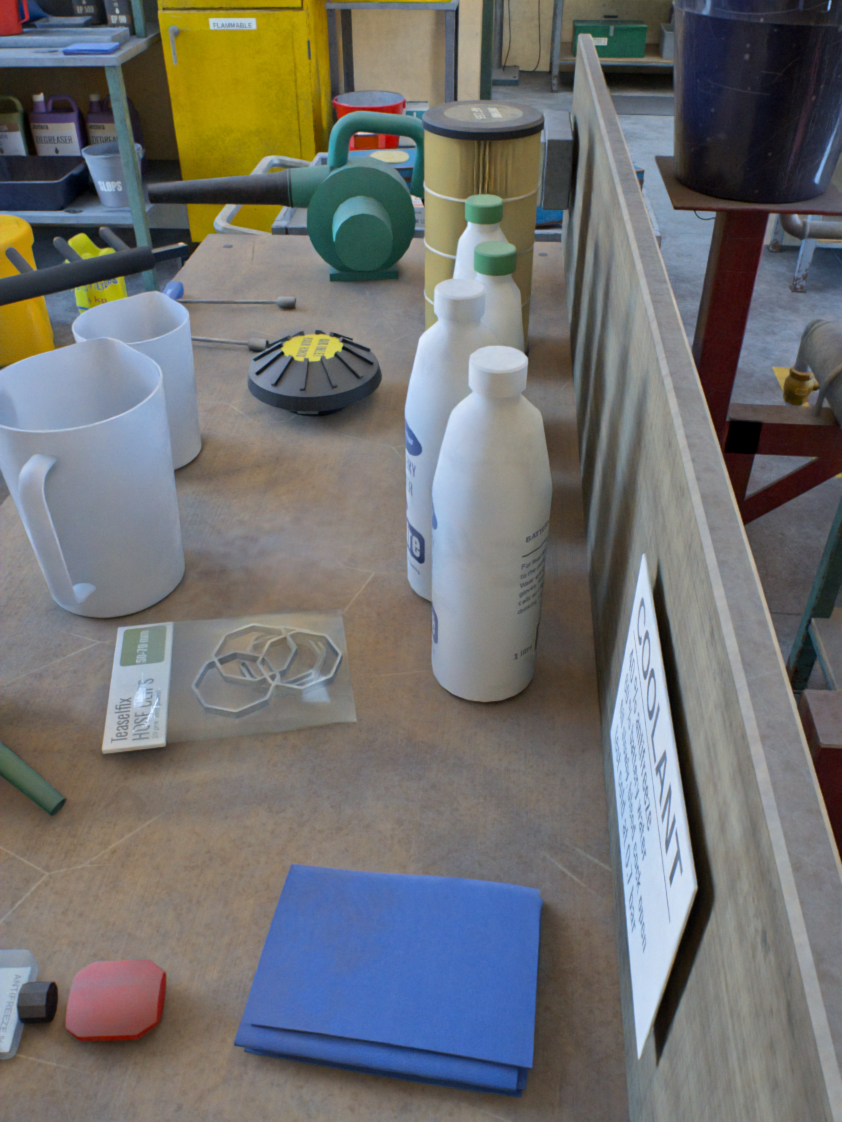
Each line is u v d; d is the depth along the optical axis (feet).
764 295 11.492
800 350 4.755
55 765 2.234
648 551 1.743
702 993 1.161
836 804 2.447
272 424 3.483
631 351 2.099
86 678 2.461
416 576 2.661
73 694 2.416
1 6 10.131
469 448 1.968
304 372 3.373
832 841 0.919
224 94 10.900
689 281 11.836
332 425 3.474
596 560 2.588
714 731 1.178
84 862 2.025
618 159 2.711
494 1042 1.660
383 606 2.681
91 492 2.352
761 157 3.299
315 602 2.696
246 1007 1.728
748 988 0.971
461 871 2.007
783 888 0.884
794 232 3.859
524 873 2.002
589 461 2.910
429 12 11.493
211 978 1.821
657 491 1.679
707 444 1.483
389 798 2.158
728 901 1.068
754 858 0.979
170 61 10.729
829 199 3.469
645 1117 1.467
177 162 12.646
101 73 12.247
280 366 3.422
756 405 4.238
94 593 2.568
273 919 1.880
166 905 1.945
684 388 1.626
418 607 2.677
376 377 3.501
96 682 2.450
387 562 2.838
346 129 4.196
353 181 4.271
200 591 2.736
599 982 1.811
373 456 3.305
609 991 1.797
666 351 1.736
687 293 11.536
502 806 2.139
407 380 3.747
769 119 3.203
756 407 4.224
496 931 1.827
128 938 1.886
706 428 1.521
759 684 1.078
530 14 21.196
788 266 12.244
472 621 2.206
